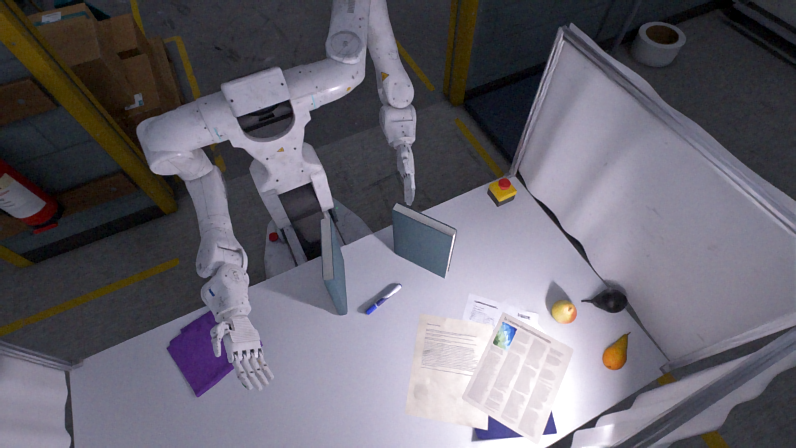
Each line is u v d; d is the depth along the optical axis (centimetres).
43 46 147.3
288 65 288.5
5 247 195.5
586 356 112.4
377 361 113.1
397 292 123.5
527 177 140.7
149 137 85.4
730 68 275.3
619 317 117.8
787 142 240.6
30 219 167.6
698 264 93.0
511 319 118.0
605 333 115.5
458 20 218.9
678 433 60.4
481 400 107.0
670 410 53.8
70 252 214.1
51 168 175.1
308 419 105.9
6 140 158.2
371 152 244.6
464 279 125.1
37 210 166.8
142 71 223.4
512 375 110.0
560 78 108.3
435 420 105.0
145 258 211.1
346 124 257.2
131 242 216.3
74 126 165.5
